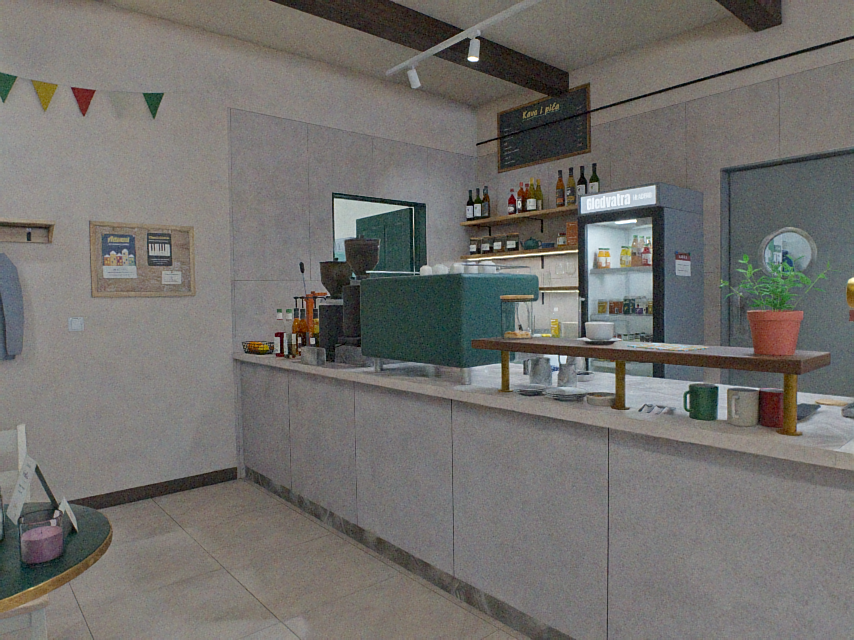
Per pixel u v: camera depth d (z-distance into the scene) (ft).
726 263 12.587
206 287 12.602
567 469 6.270
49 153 10.597
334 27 12.501
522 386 7.041
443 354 7.761
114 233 11.334
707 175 12.624
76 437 10.981
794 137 11.259
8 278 9.978
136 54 11.548
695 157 12.812
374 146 15.479
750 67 11.766
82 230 10.994
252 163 13.244
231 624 7.192
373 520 9.202
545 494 6.515
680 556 5.307
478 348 6.955
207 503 11.557
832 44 10.600
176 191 12.141
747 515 4.837
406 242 17.121
